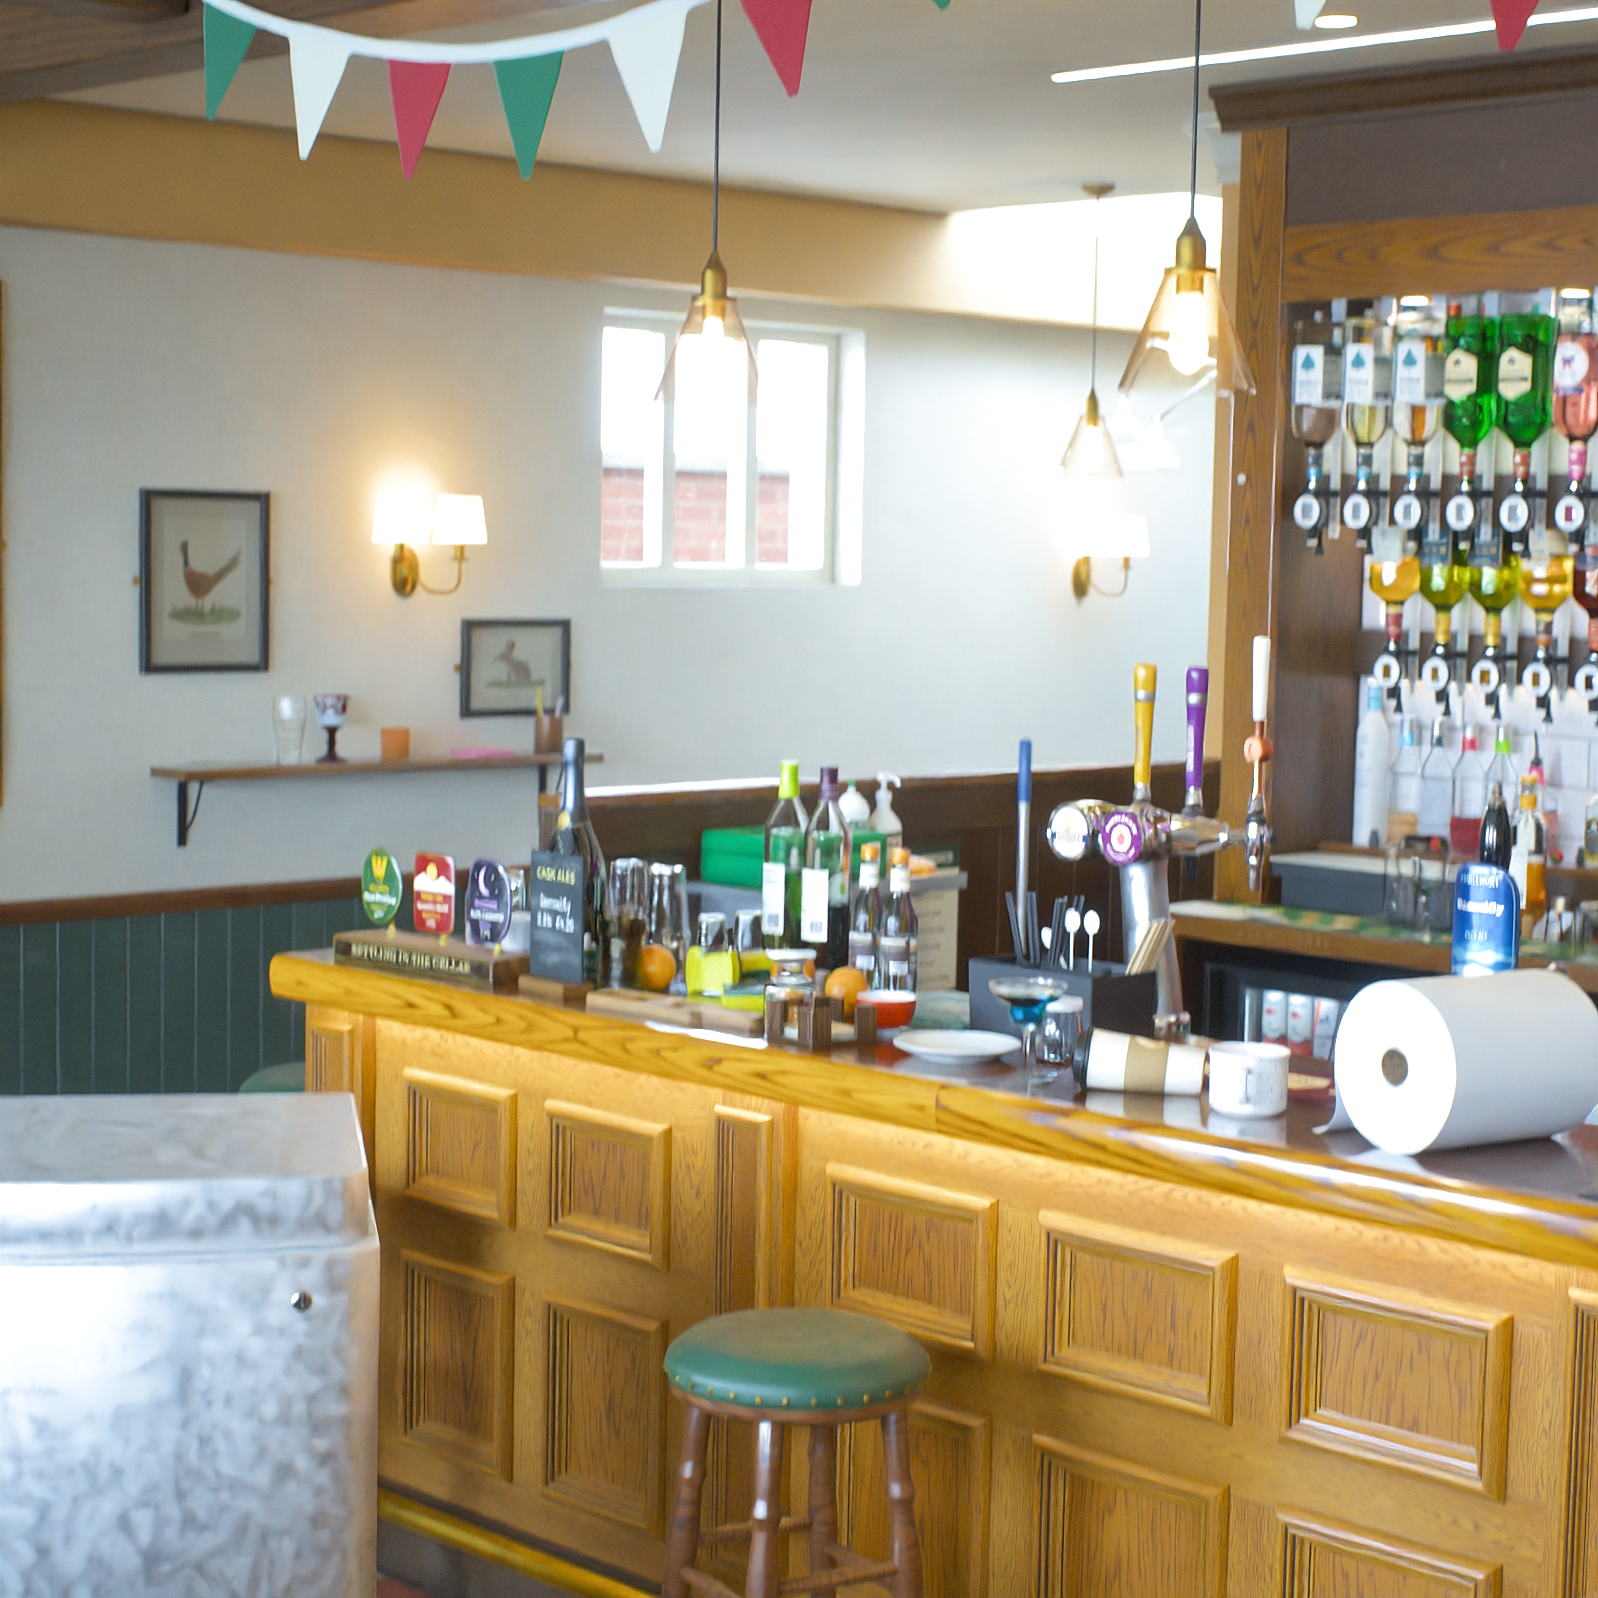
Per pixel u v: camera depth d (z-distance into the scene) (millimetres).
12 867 7109
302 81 4604
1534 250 5865
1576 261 5801
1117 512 9754
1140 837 4481
